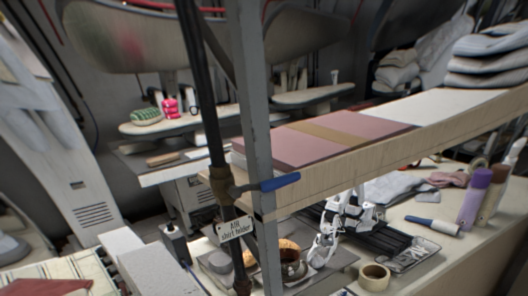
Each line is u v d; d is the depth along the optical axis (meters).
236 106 2.680
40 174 2.341
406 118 0.770
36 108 1.951
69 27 2.040
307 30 2.815
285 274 1.032
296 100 2.794
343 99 4.286
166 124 2.321
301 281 1.035
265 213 0.527
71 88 2.656
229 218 0.501
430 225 1.326
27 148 2.257
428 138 0.706
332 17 2.870
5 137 2.201
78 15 2.021
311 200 0.579
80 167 2.437
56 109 2.000
